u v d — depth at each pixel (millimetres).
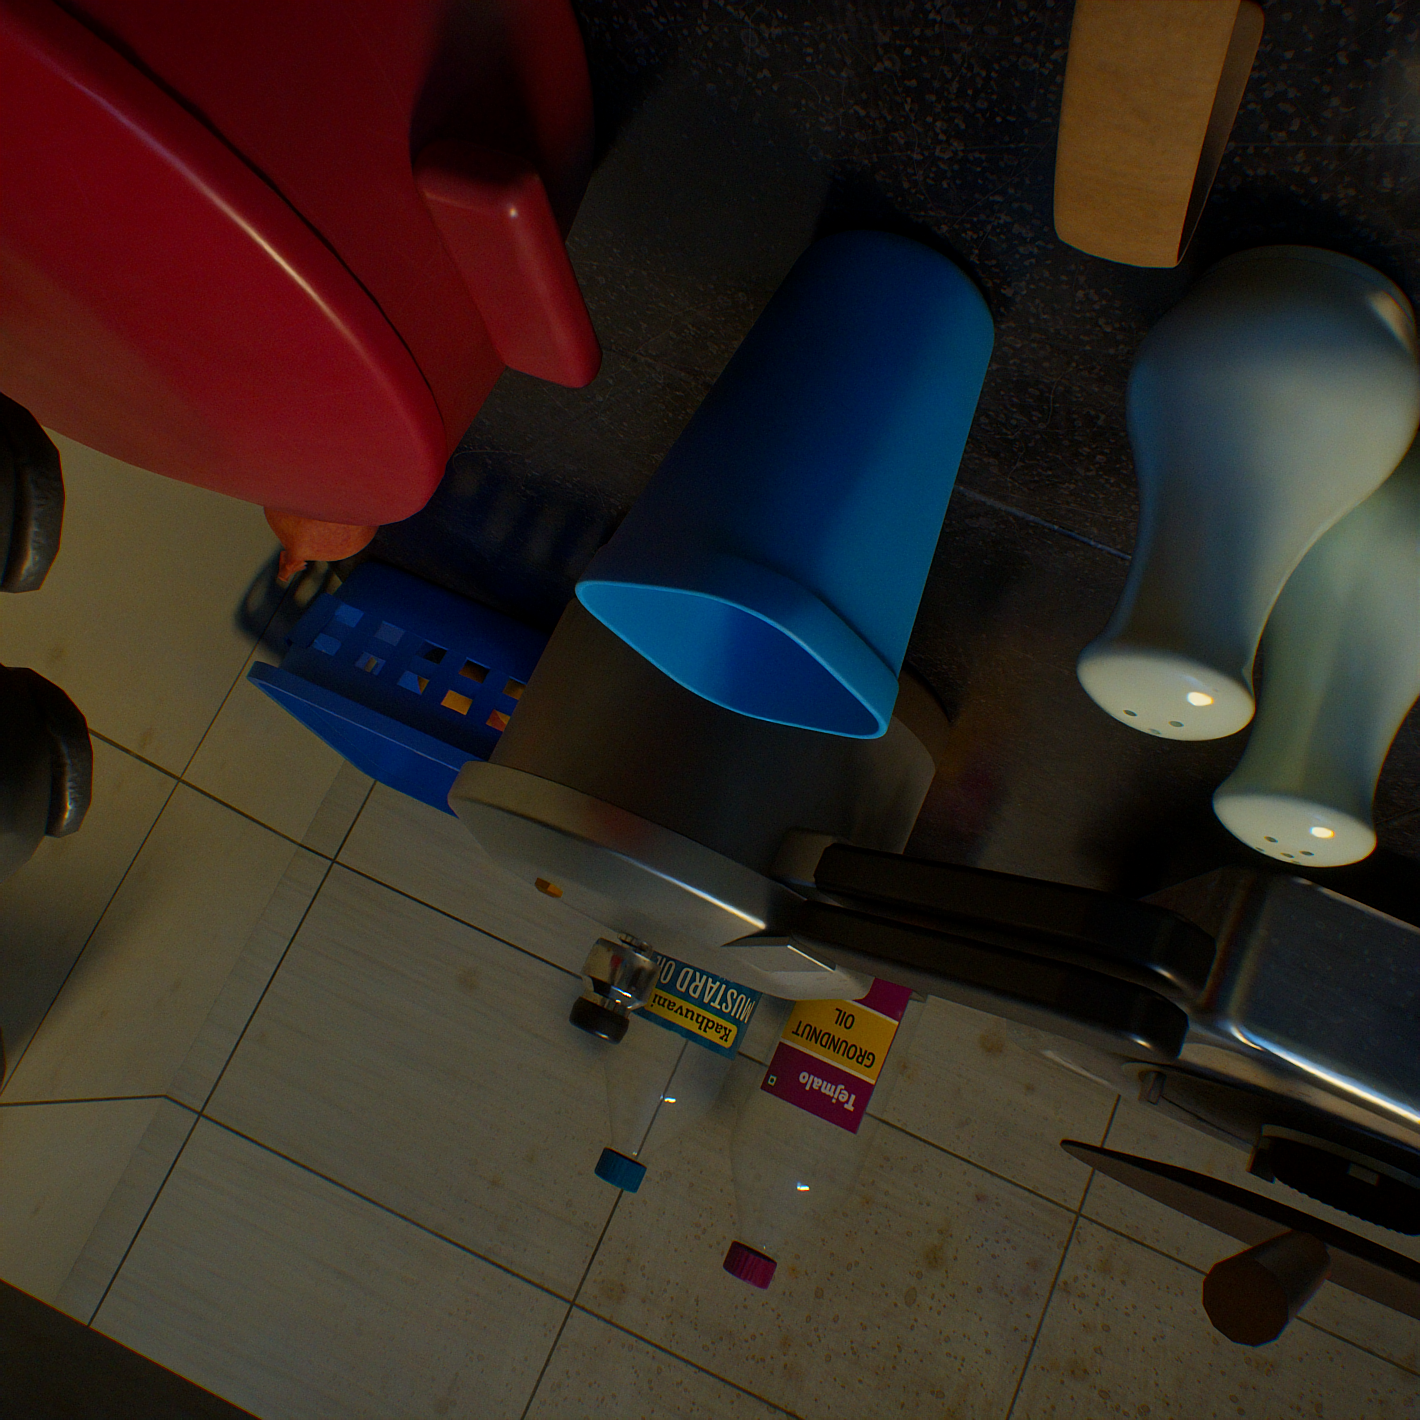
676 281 339
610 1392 870
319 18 204
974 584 429
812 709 297
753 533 248
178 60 191
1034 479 352
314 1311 886
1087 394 306
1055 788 589
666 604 302
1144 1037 342
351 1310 886
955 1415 864
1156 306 268
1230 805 263
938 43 231
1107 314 277
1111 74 151
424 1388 872
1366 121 207
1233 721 225
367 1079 928
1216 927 478
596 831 471
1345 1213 896
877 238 277
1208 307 234
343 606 766
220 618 722
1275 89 209
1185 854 594
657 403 409
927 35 230
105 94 185
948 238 277
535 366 264
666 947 534
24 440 66
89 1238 900
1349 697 259
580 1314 884
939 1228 896
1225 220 239
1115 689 229
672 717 491
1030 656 463
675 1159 911
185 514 646
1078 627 424
